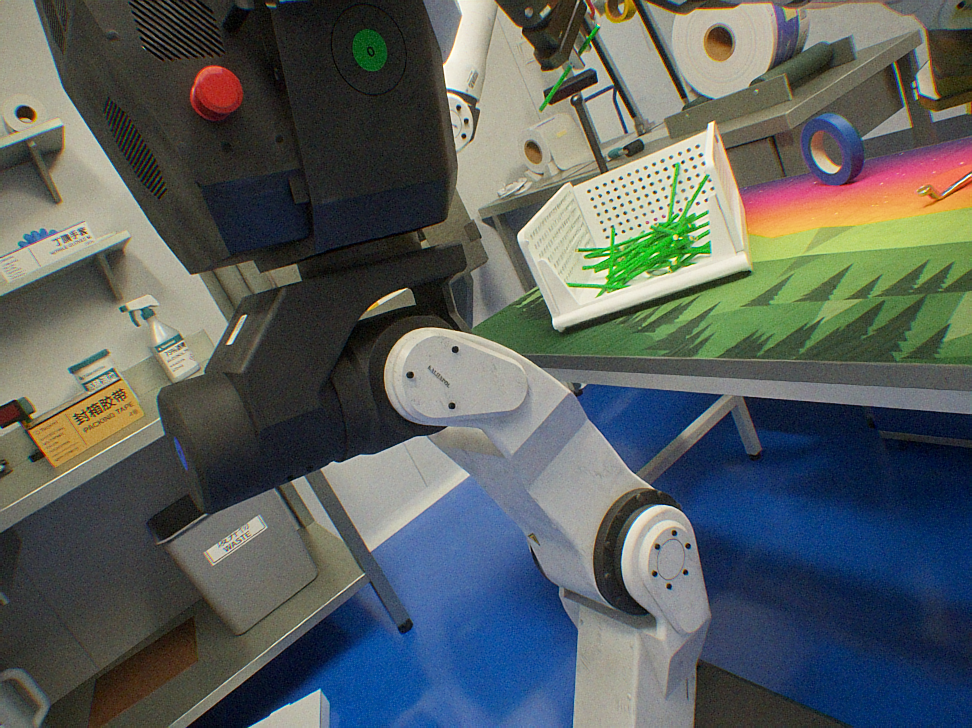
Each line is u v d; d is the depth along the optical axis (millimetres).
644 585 739
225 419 537
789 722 962
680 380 885
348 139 532
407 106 556
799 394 746
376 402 603
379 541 2435
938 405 626
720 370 806
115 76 480
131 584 2041
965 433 1495
